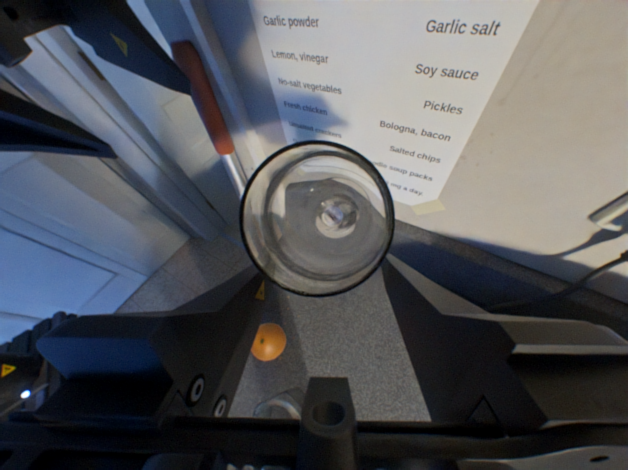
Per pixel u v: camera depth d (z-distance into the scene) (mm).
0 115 84
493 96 152
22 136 102
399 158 230
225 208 1523
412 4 137
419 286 86
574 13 110
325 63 193
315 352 311
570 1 108
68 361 50
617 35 108
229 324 78
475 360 56
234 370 84
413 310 88
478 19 127
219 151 309
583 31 112
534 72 133
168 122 1020
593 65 119
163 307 1326
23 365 284
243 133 312
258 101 273
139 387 53
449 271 307
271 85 242
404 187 257
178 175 1191
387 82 179
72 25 130
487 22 126
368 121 215
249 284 91
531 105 145
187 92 134
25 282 953
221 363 75
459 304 74
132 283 1357
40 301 1020
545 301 253
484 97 154
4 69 694
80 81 758
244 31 210
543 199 187
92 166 995
